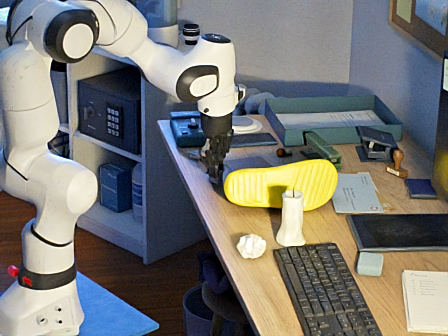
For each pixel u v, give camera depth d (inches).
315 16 135.13
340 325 75.93
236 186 93.44
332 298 79.16
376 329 74.84
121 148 145.73
